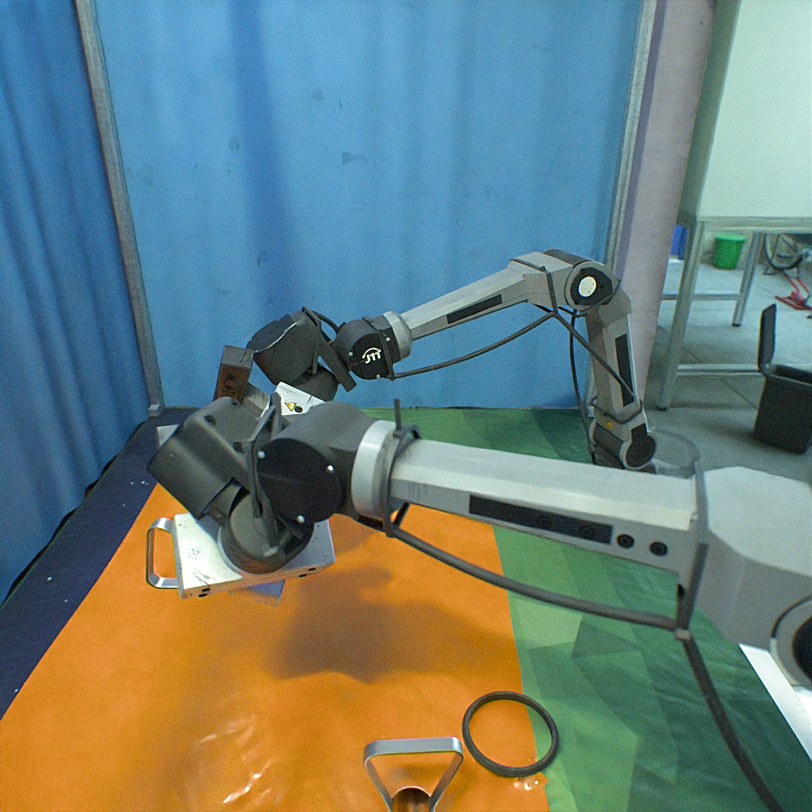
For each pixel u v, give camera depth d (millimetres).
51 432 919
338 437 359
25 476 853
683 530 291
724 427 2908
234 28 1020
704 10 1272
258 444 401
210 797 580
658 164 1398
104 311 1092
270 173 1112
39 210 895
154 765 607
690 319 4344
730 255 5583
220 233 1157
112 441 1118
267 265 1183
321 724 649
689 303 2818
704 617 790
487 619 782
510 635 759
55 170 926
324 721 652
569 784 595
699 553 274
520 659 728
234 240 1166
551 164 1119
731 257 5591
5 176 818
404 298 1215
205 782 592
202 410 396
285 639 750
